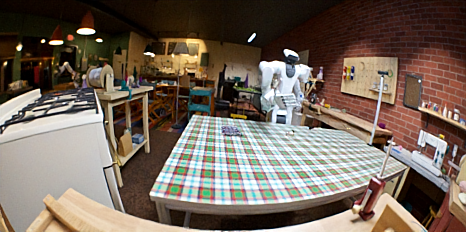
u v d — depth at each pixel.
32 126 0.145
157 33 6.572
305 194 0.421
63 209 0.138
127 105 1.735
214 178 0.468
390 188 0.825
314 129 1.267
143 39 7.062
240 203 0.375
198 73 8.311
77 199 0.213
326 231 0.272
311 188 0.451
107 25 4.247
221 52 8.150
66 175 0.259
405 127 0.978
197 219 1.099
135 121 3.051
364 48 1.679
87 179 0.332
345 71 2.118
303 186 0.463
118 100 1.149
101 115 0.365
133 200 1.092
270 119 1.370
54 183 0.213
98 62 5.072
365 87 1.716
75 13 2.257
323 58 2.891
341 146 0.895
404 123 0.998
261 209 0.408
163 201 0.349
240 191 0.423
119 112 3.499
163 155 1.965
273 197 0.407
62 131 0.246
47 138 0.197
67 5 1.627
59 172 0.235
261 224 1.123
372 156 0.745
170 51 7.821
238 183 0.459
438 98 0.429
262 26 4.856
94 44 4.469
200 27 5.757
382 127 1.267
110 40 5.619
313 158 0.683
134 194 1.163
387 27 1.107
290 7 3.063
